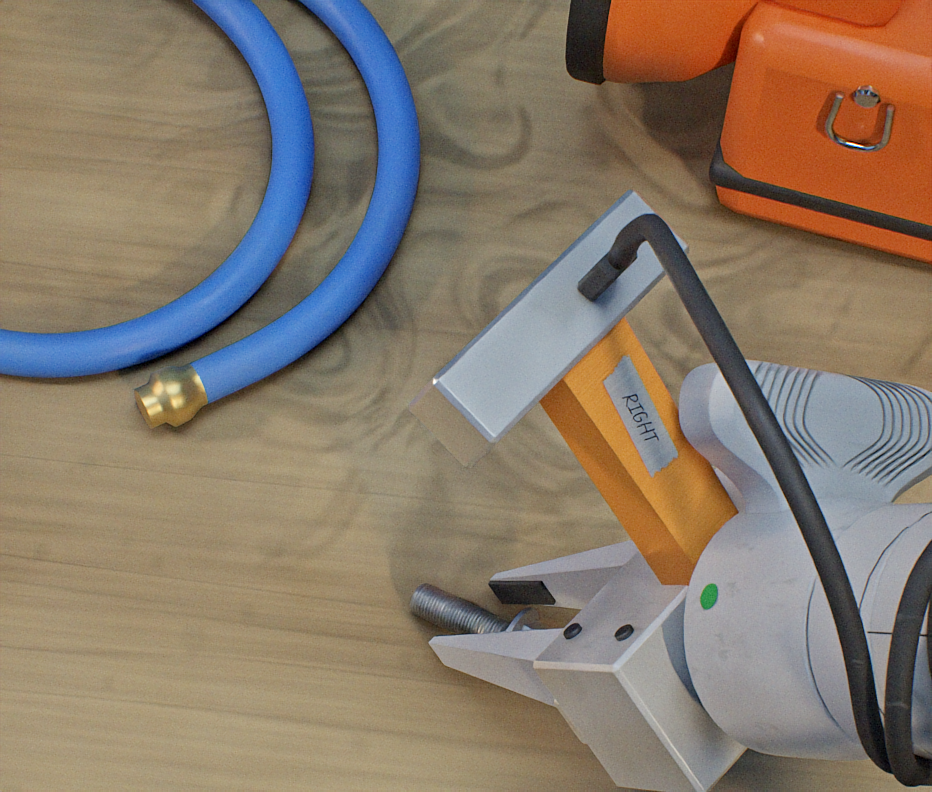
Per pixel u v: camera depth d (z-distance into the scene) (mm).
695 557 784
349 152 1036
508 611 952
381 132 1025
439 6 1069
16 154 1031
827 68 932
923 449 799
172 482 970
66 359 975
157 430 980
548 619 951
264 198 1011
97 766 921
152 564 955
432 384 743
